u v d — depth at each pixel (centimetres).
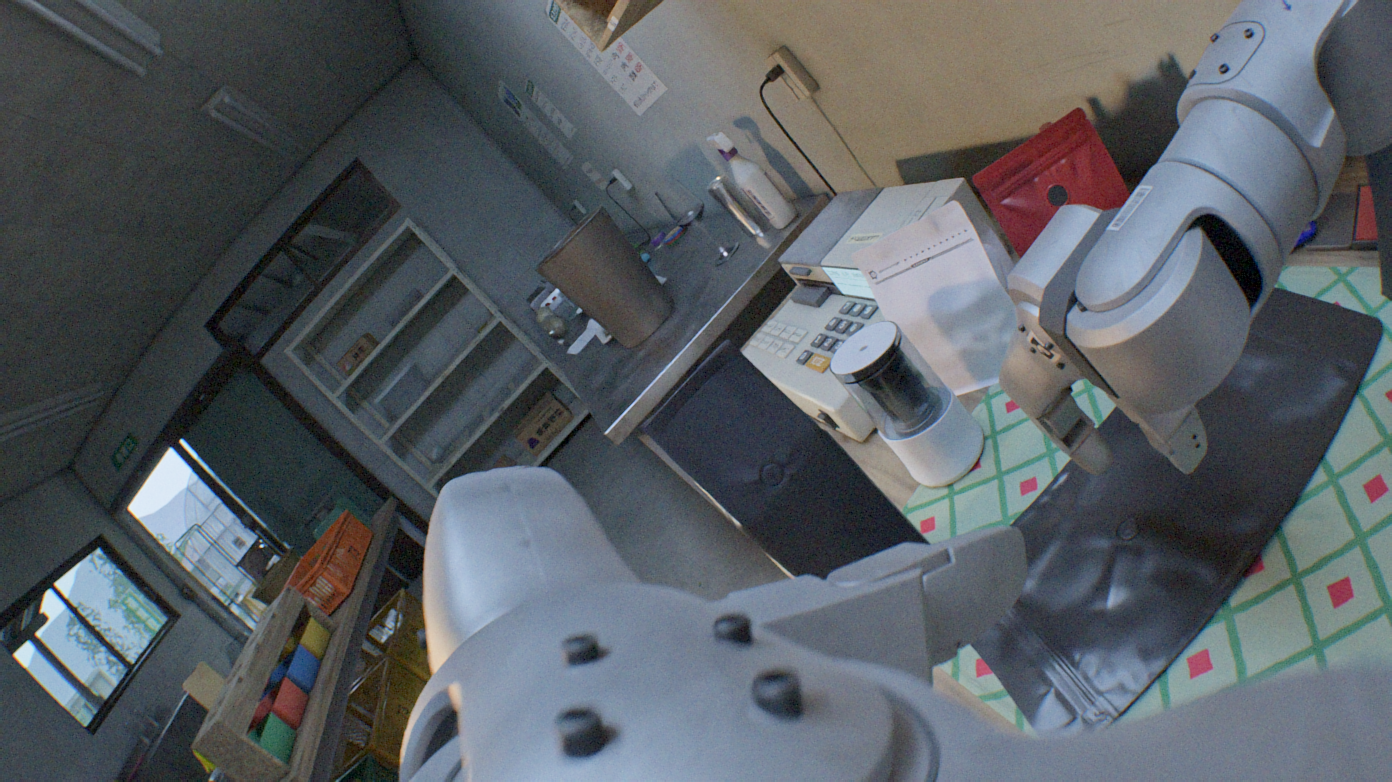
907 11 73.7
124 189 203.6
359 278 361.8
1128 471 36.7
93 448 325.4
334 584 169.0
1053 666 29.9
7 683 140.3
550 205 431.7
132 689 226.2
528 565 9.2
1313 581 19.1
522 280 426.5
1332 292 29.2
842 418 65.3
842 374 50.5
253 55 227.3
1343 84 11.2
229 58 212.0
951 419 50.4
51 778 123.0
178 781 166.0
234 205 328.1
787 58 100.4
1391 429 19.1
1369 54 9.9
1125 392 15.8
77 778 137.6
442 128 408.7
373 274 396.2
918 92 84.3
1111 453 30.4
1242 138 12.9
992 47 67.1
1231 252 15.0
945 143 88.1
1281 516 23.5
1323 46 11.1
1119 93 56.2
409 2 288.5
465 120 413.3
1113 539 33.7
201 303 358.1
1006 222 53.6
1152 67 50.1
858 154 109.3
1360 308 25.9
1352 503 19.4
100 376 293.6
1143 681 24.4
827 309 83.6
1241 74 13.1
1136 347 14.2
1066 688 28.1
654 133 180.2
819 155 120.3
